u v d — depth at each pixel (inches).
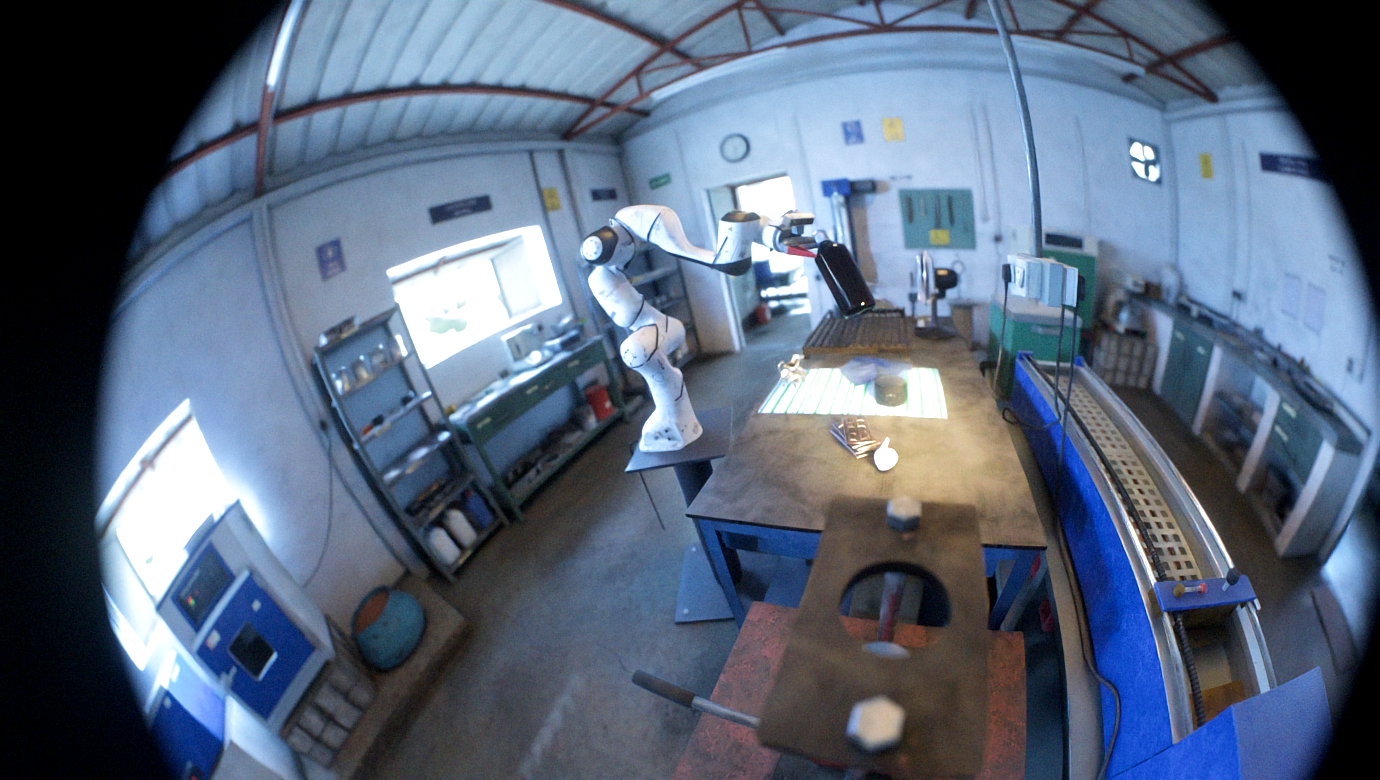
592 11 42.54
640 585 67.38
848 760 7.82
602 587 68.38
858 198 117.28
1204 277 50.33
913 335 61.49
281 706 19.71
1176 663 8.76
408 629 51.87
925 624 40.99
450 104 49.16
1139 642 12.77
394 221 57.45
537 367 100.35
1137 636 13.18
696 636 56.07
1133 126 44.08
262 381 32.83
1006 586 24.36
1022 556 22.25
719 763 20.16
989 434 32.73
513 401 87.40
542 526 89.41
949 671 9.15
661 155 129.15
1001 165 86.37
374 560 64.79
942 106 81.50
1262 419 26.42
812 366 56.09
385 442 68.78
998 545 22.17
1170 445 58.90
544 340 115.70
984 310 122.90
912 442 34.42
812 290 147.36
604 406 122.99
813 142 108.79
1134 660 12.70
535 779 36.25
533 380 92.74
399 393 71.55
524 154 89.84
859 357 51.76
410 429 75.84
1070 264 78.22
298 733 20.87
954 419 36.26
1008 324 52.89
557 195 108.96
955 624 10.40
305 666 28.25
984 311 123.13
